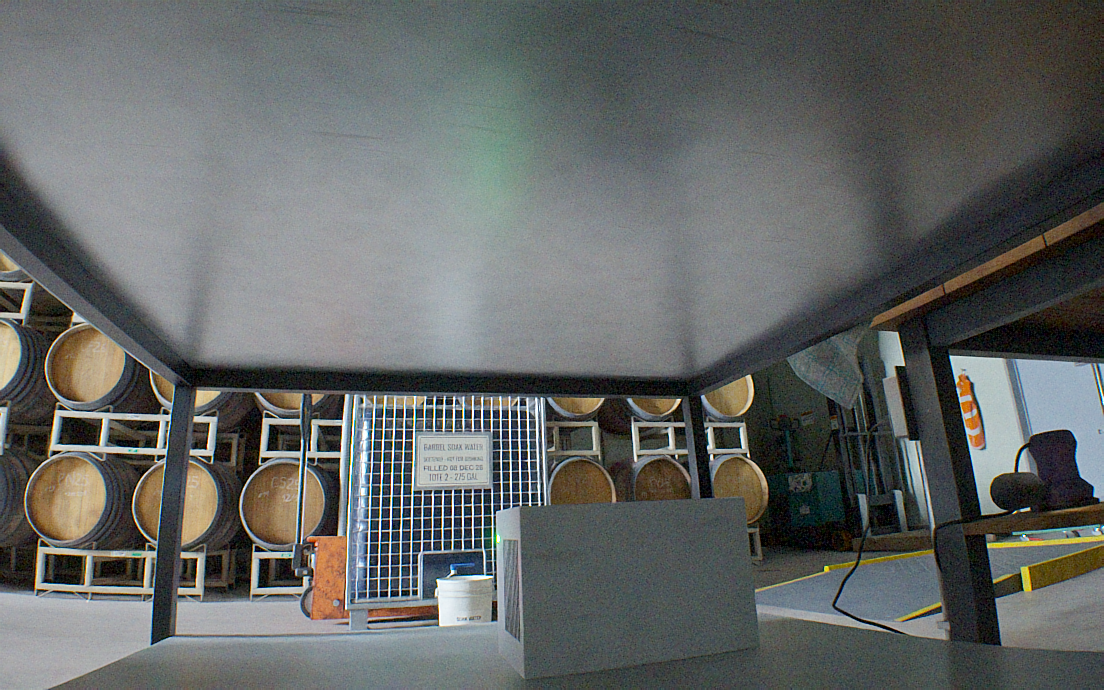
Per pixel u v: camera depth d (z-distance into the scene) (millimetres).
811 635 903
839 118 536
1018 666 572
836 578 3059
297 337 1056
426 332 1065
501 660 882
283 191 607
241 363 1194
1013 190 665
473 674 798
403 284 855
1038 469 963
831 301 1013
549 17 416
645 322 1072
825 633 906
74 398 3645
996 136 561
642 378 1489
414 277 834
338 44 425
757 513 4972
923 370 1031
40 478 3430
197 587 3587
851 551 5614
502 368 1330
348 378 1306
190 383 1193
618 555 845
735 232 750
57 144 493
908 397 1053
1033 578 2209
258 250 729
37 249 615
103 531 3515
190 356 1132
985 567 918
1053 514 803
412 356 1205
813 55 458
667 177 623
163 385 3863
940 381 1010
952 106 518
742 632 861
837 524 5873
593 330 1101
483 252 769
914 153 592
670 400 5051
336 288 856
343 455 4079
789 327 1143
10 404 3538
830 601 2557
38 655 1666
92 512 3483
